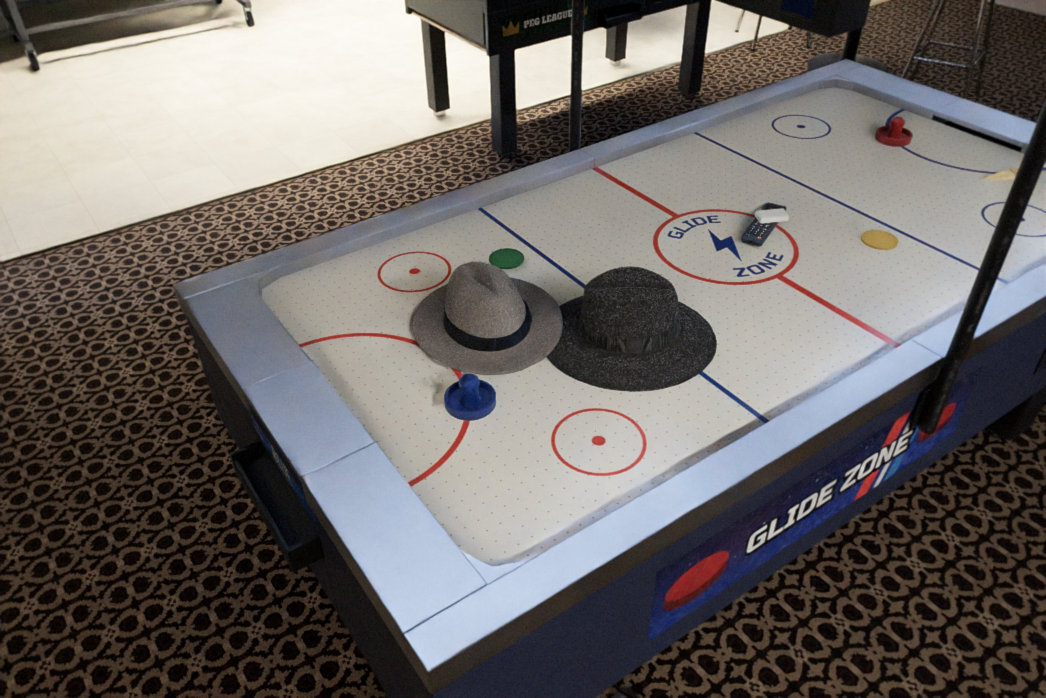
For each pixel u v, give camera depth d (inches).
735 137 95.78
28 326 120.58
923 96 100.65
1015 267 74.19
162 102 183.28
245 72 196.35
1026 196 53.25
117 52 208.06
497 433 59.29
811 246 77.55
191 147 165.55
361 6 233.68
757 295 71.69
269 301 72.39
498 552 51.27
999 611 81.62
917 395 64.60
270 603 83.78
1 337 118.68
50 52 208.69
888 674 76.74
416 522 51.73
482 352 65.76
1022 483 94.15
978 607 81.99
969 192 84.75
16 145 167.47
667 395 62.05
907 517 90.68
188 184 153.49
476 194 84.14
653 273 64.87
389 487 54.00
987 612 81.55
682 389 62.53
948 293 71.36
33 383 110.78
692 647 79.13
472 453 57.82
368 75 193.61
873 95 103.26
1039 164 51.89
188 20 226.54
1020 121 94.63
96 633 81.61
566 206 84.25
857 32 185.18
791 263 75.42
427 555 49.78
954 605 82.20
